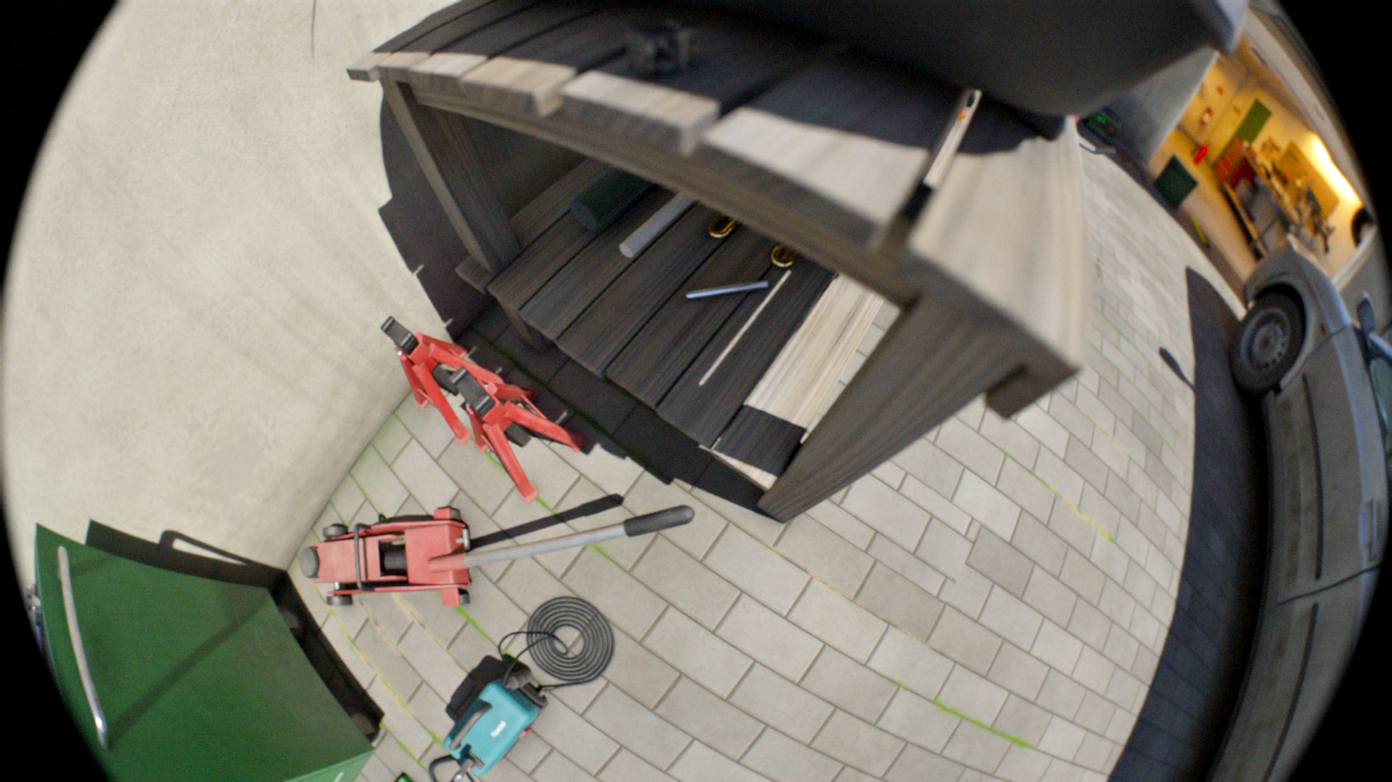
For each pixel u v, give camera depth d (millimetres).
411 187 636
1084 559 762
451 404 915
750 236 726
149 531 301
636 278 685
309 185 446
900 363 263
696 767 625
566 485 848
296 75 306
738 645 729
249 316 451
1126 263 1215
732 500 842
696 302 667
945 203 164
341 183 500
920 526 817
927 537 807
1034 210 170
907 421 306
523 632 726
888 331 313
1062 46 104
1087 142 1688
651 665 711
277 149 355
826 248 244
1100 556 760
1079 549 773
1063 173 192
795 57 222
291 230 458
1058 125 192
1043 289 147
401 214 652
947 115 203
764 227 262
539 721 652
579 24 253
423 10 406
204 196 275
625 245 618
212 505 467
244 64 214
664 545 805
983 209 165
